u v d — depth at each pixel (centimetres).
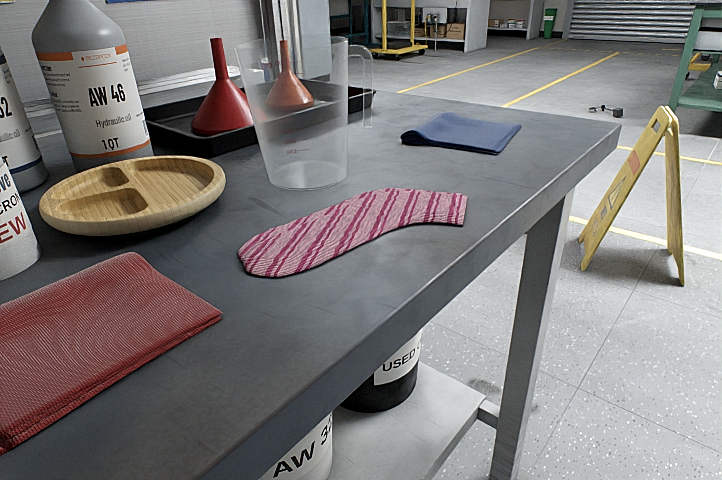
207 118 72.7
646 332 158.1
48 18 52.0
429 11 717.1
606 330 159.7
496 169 57.1
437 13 710.3
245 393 27.6
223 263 40.4
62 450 24.7
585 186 264.4
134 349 30.5
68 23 51.8
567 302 173.7
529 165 57.9
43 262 41.6
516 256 202.7
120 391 28.1
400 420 103.7
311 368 29.2
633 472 114.8
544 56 654.1
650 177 272.2
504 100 443.5
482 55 680.7
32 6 78.4
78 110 55.1
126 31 90.5
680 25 700.9
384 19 644.3
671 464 116.3
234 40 108.6
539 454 119.9
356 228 43.9
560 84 495.2
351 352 30.7
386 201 48.8
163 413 26.6
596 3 758.0
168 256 41.7
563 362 147.5
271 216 48.0
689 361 146.0
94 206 47.9
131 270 37.9
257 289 36.8
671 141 168.9
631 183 172.4
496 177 54.9
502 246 46.9
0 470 23.8
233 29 107.6
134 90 58.9
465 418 103.5
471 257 41.6
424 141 66.7
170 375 29.1
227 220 47.6
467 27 691.3
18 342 31.5
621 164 291.5
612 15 751.5
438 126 70.4
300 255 40.1
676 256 183.9
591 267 193.3
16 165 54.1
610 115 386.9
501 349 153.5
